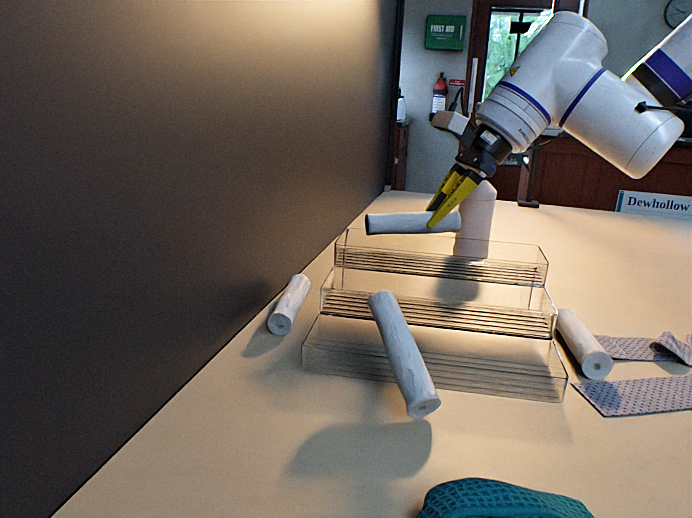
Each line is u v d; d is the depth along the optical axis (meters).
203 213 0.583
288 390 0.587
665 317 0.825
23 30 0.324
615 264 1.078
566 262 1.076
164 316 0.530
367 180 1.431
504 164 4.490
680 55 0.767
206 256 0.602
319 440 0.506
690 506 0.436
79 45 0.373
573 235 1.285
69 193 0.383
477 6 4.178
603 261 1.094
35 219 0.355
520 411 0.566
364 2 1.164
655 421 0.555
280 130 0.774
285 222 0.844
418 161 4.568
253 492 0.437
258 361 0.644
